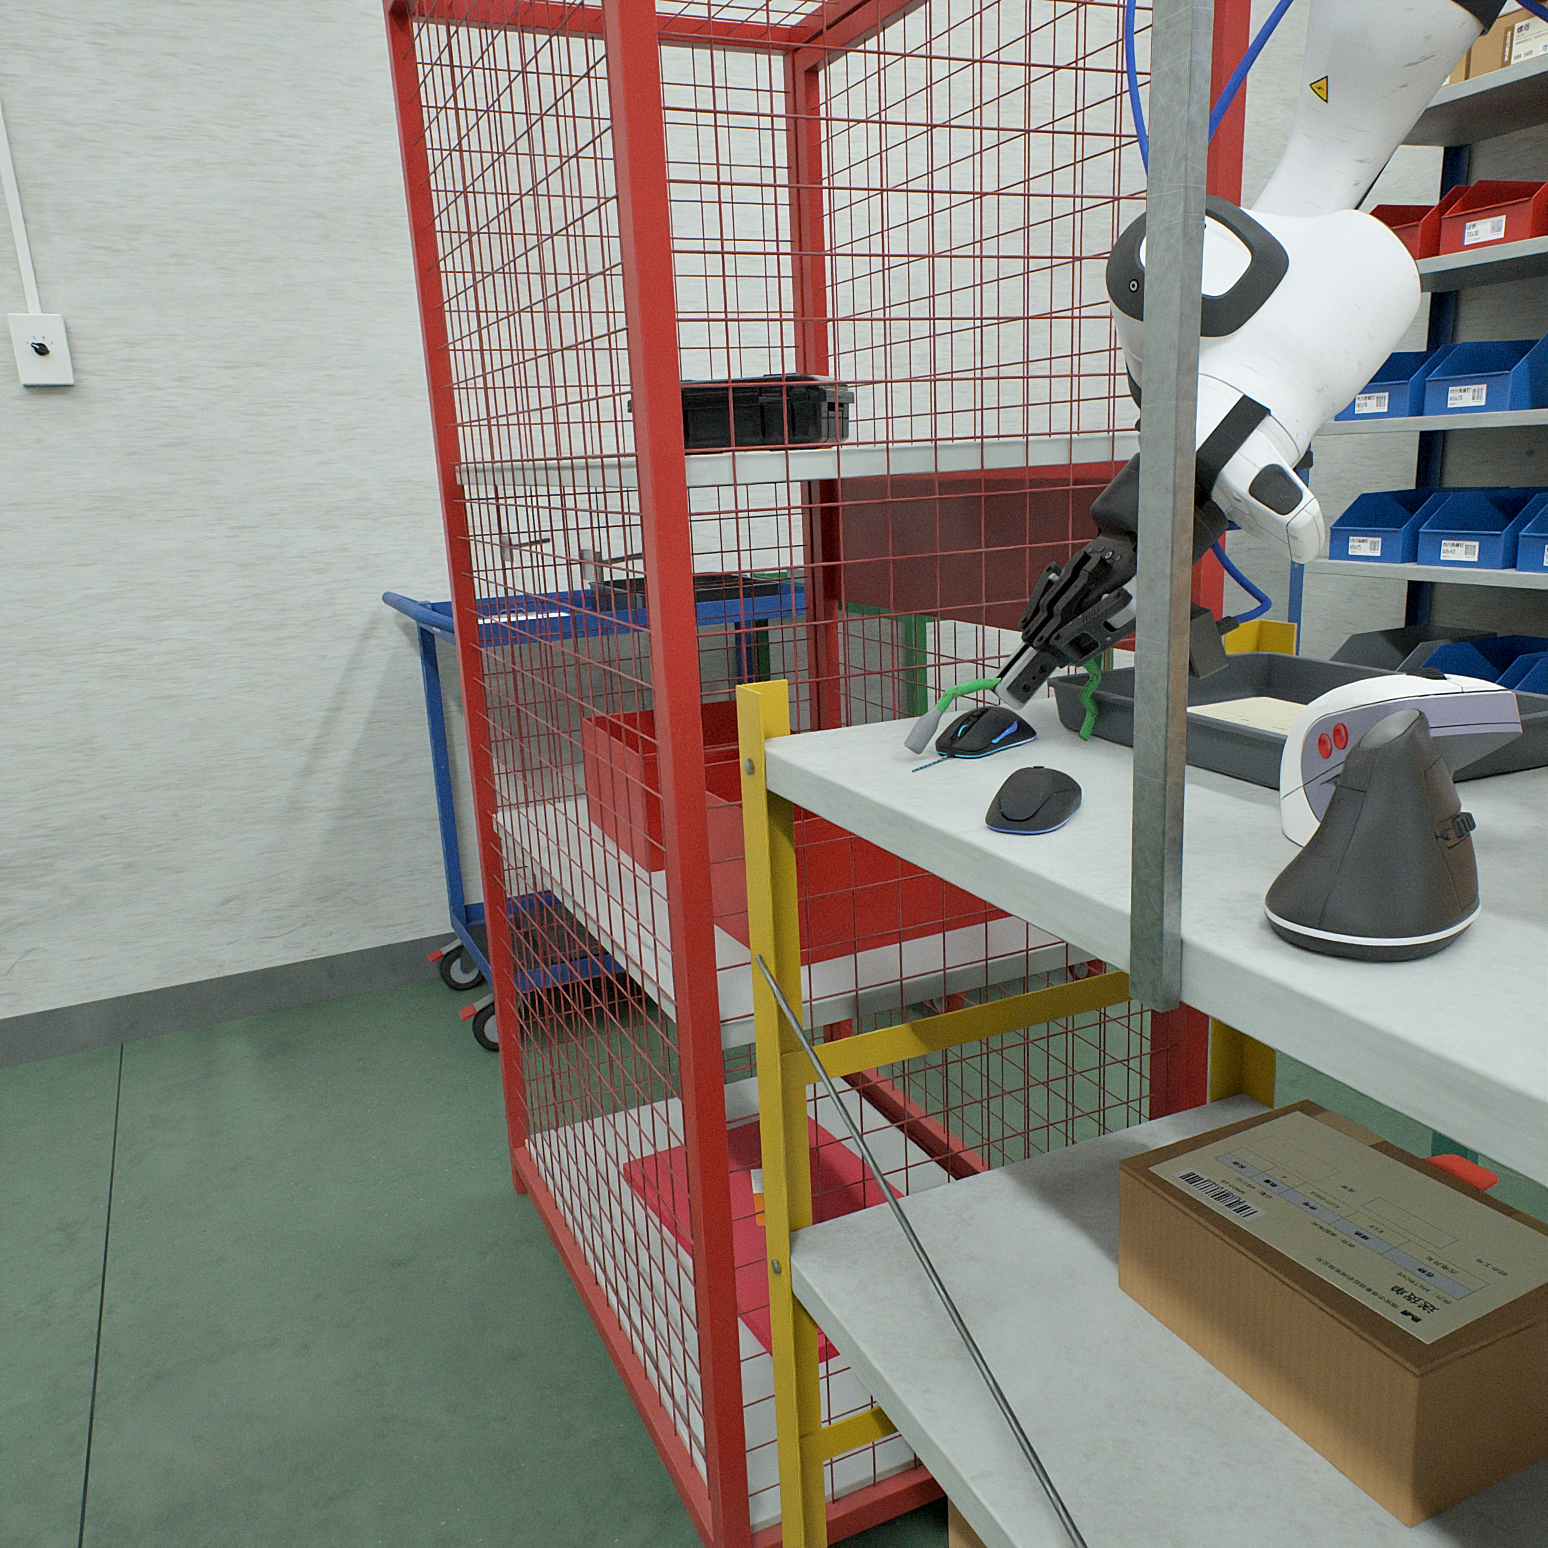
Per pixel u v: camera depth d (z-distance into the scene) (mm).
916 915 1348
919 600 1812
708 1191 1179
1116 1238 1005
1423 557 2921
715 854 1392
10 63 2310
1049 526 1520
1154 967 530
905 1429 850
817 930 1297
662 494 1031
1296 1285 786
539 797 2966
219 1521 1461
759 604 2556
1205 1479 776
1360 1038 456
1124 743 857
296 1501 1481
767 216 2922
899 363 3128
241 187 2487
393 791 2826
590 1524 1425
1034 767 712
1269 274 789
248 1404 1637
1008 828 678
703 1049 1147
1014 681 839
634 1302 1642
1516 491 3024
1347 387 794
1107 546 843
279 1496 1490
